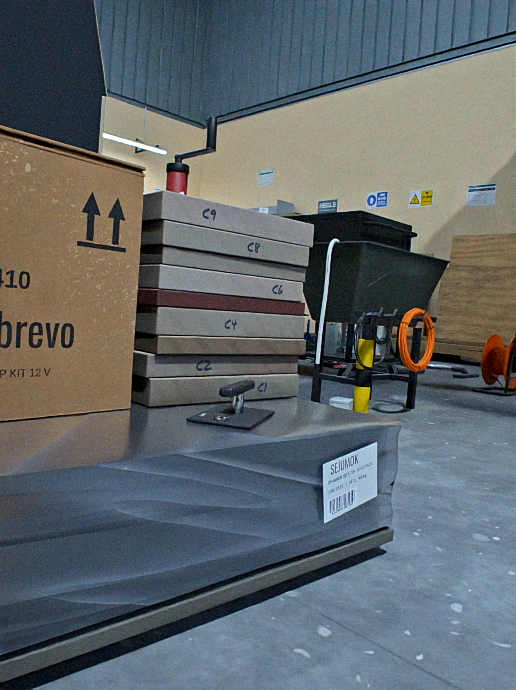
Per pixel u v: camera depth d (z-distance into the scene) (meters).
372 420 0.785
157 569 0.543
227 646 0.553
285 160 7.269
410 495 1.082
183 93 8.152
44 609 0.467
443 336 5.563
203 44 8.306
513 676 0.532
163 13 7.809
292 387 0.917
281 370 0.903
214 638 0.565
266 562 0.648
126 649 0.535
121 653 0.529
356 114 6.473
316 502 0.682
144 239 0.757
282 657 0.542
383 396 2.447
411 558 0.793
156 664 0.516
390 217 6.146
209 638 0.565
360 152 6.432
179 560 0.558
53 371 0.635
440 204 5.723
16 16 1.106
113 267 0.682
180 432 0.626
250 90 7.754
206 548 0.579
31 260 0.602
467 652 0.569
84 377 0.667
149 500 0.525
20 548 0.457
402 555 0.801
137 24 7.555
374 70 6.311
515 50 5.173
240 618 0.606
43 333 0.621
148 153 7.848
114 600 0.511
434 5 5.768
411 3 5.962
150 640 0.553
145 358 0.737
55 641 0.474
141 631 0.525
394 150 6.111
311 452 0.684
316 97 6.894
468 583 0.726
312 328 6.443
